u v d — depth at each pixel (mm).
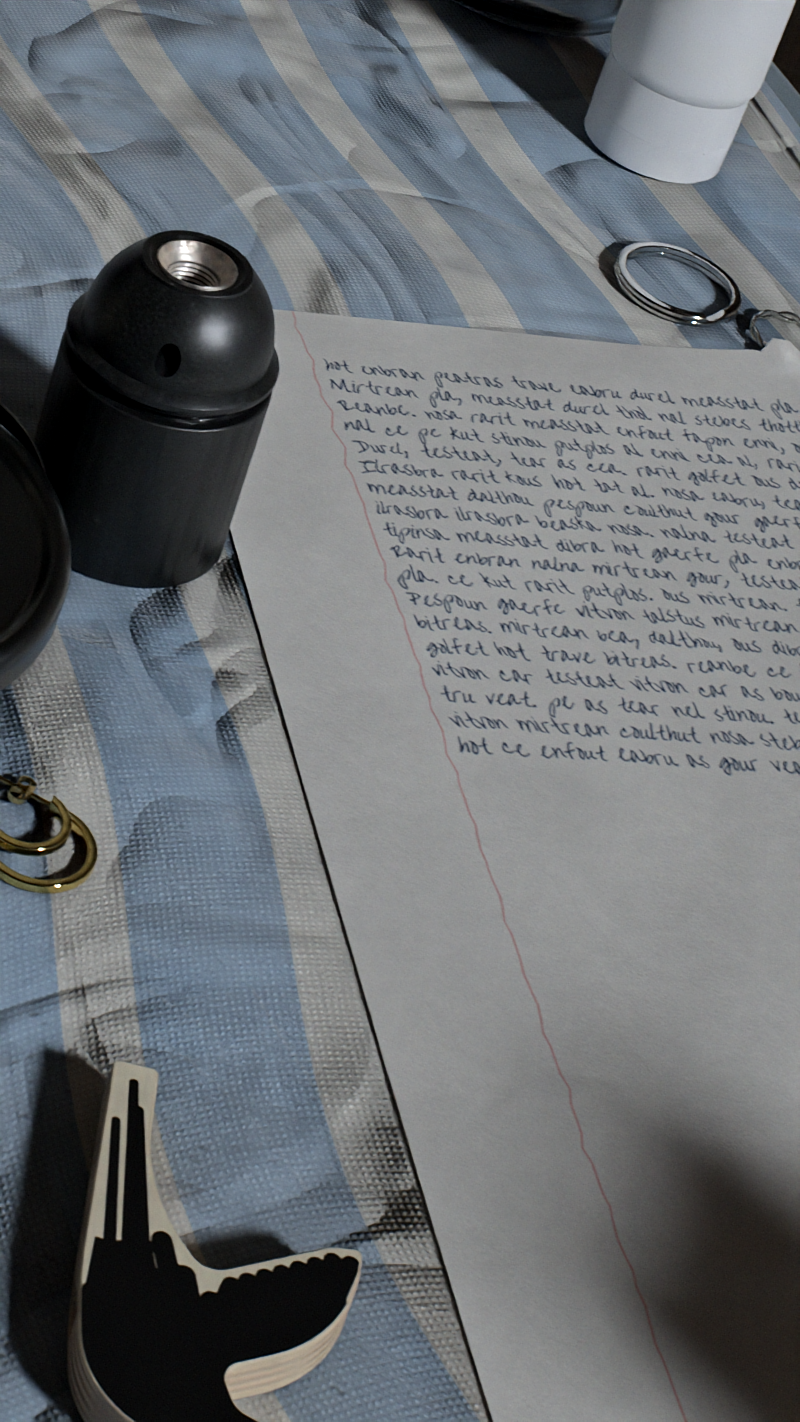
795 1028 530
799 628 625
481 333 687
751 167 782
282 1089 491
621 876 551
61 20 759
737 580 634
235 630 582
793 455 677
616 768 575
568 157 764
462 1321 462
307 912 525
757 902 554
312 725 564
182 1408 428
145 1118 468
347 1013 508
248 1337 440
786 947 547
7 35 746
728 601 627
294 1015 505
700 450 670
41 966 500
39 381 632
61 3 766
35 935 505
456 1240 474
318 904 527
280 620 587
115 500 574
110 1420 427
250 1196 472
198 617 582
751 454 673
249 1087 490
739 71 748
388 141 749
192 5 782
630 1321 470
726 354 703
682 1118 507
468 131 763
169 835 532
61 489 580
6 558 542
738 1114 511
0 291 655
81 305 581
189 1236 463
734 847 565
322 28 789
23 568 541
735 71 748
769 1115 512
